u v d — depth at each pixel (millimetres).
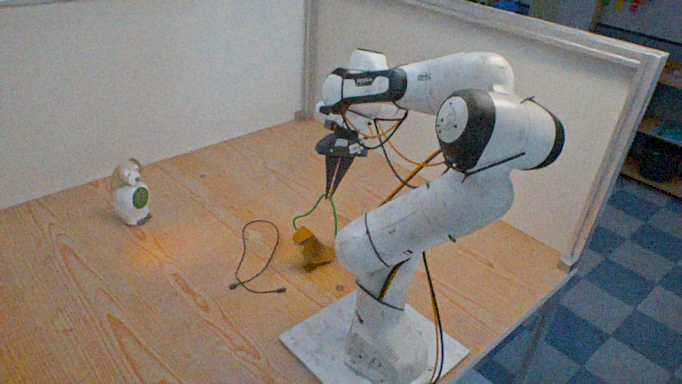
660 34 3627
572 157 1434
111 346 1169
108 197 1666
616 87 1285
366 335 1110
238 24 1854
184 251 1464
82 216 1572
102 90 1627
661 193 3738
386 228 916
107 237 1495
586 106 1357
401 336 1103
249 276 1393
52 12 1433
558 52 1364
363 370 1131
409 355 1095
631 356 2424
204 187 1751
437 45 1648
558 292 1568
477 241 1589
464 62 818
